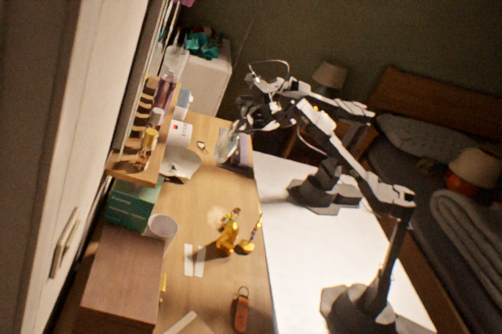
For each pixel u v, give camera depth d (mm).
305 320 1077
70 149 429
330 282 1218
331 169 1502
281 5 2646
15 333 520
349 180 1779
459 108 2716
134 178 895
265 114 1085
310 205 1531
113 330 755
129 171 908
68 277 884
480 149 2106
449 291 1707
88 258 949
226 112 3061
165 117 1115
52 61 327
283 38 2741
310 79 2839
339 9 2599
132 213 1037
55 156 384
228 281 983
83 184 629
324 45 2718
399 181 2238
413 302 1222
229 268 1020
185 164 1353
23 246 433
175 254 1020
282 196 1557
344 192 1587
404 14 2550
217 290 952
